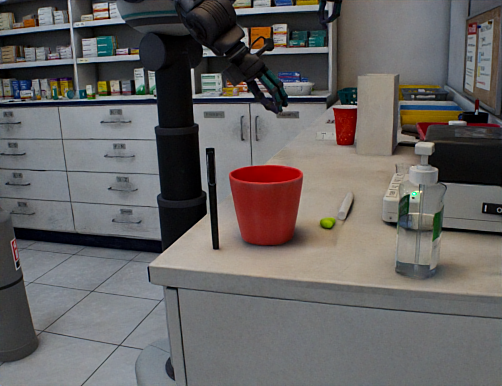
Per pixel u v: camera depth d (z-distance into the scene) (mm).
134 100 2653
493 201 666
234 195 671
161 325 2152
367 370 583
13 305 1851
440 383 561
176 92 1175
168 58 1128
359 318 566
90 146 2822
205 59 2898
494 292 519
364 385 590
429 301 537
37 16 3125
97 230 2978
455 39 2284
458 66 2167
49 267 2788
